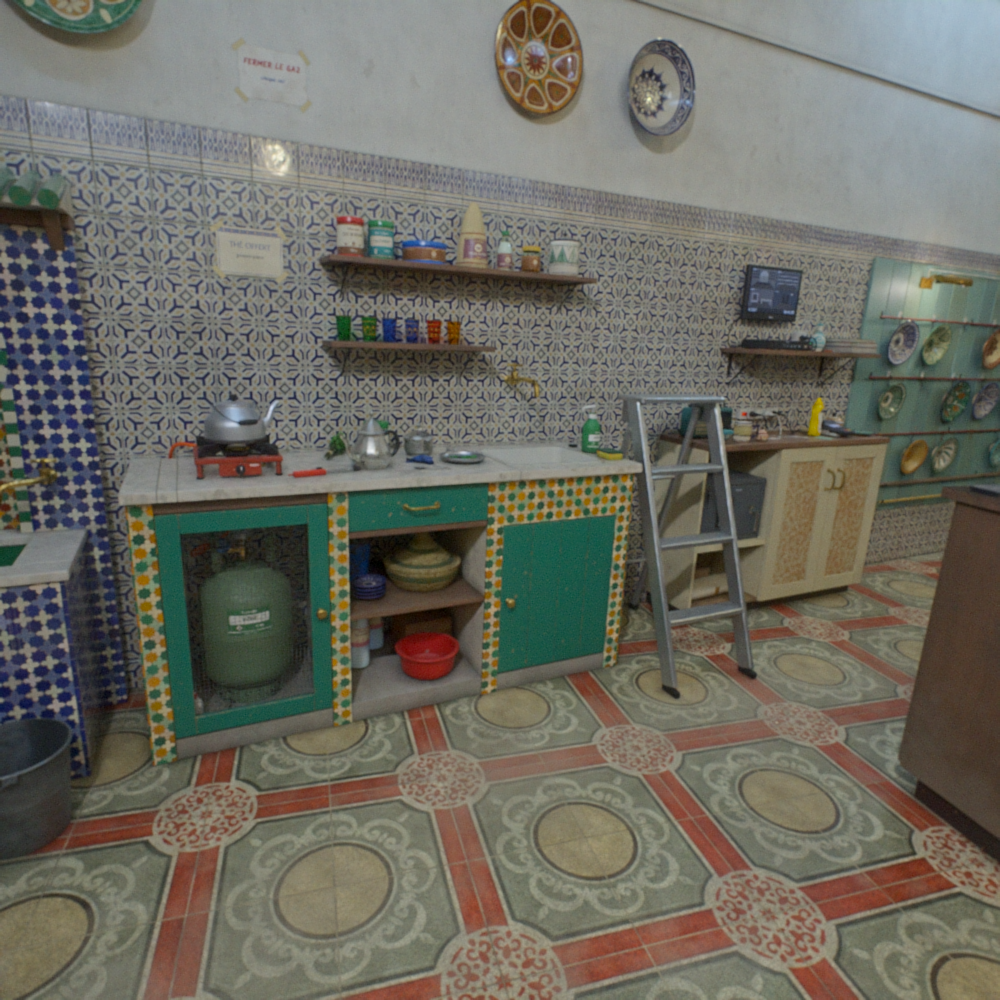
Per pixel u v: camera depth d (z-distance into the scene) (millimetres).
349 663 2155
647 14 2595
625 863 1664
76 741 1864
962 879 1658
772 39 2856
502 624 2387
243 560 2156
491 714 2298
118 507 2202
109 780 1889
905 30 3190
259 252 2196
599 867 1648
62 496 2044
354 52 2181
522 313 2669
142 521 1780
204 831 1713
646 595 3342
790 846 1744
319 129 2192
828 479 3233
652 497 2497
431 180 2383
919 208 3539
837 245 3334
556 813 1830
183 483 1857
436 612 2641
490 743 2134
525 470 2238
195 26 1979
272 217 2188
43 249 1874
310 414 2401
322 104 2178
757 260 3132
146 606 1838
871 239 3428
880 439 3315
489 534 2267
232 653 2090
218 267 2155
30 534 2012
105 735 2094
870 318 3544
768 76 2912
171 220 2067
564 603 2488
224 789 1872
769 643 2942
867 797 1948
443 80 2324
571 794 1909
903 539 4220
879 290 3520
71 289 1925
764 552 3182
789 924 1507
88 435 2034
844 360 3565
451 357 2583
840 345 3310
